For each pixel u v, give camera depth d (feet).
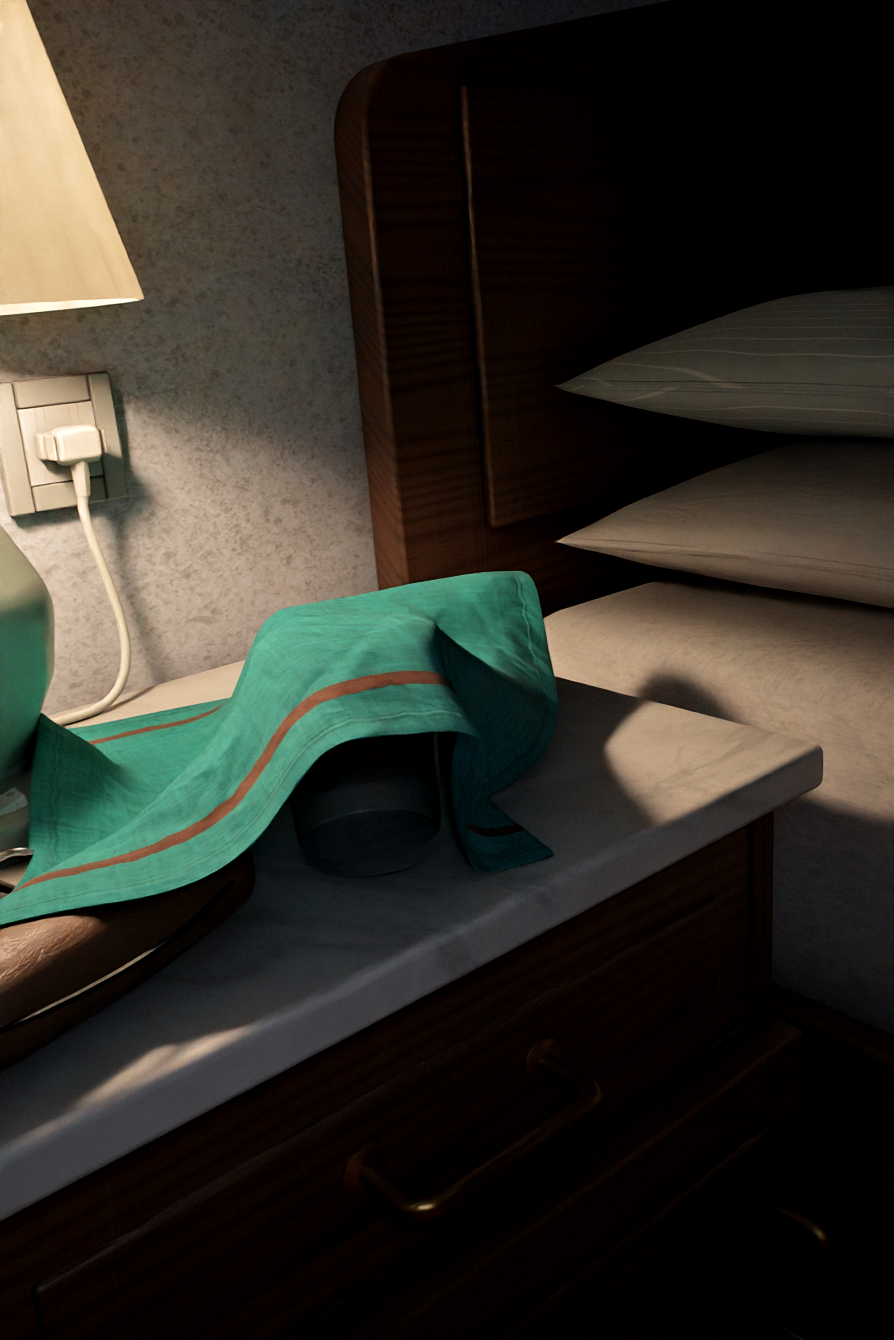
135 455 2.474
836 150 3.436
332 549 2.839
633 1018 1.817
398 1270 1.605
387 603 2.035
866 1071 2.155
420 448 2.693
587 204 2.847
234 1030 1.277
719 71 3.095
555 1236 1.700
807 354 2.398
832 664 2.302
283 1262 1.445
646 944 1.802
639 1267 1.834
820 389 2.358
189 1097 1.236
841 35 3.394
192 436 2.550
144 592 2.546
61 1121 1.154
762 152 3.225
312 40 2.555
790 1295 2.211
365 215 2.506
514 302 2.757
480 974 1.595
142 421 2.470
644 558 2.745
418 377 2.652
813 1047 2.239
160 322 2.455
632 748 1.964
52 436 2.237
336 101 2.621
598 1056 1.777
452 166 2.604
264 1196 1.406
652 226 3.004
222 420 2.588
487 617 2.046
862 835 2.181
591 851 1.617
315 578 2.823
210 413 2.567
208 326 2.526
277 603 2.768
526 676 1.959
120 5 2.281
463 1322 1.602
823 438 2.964
